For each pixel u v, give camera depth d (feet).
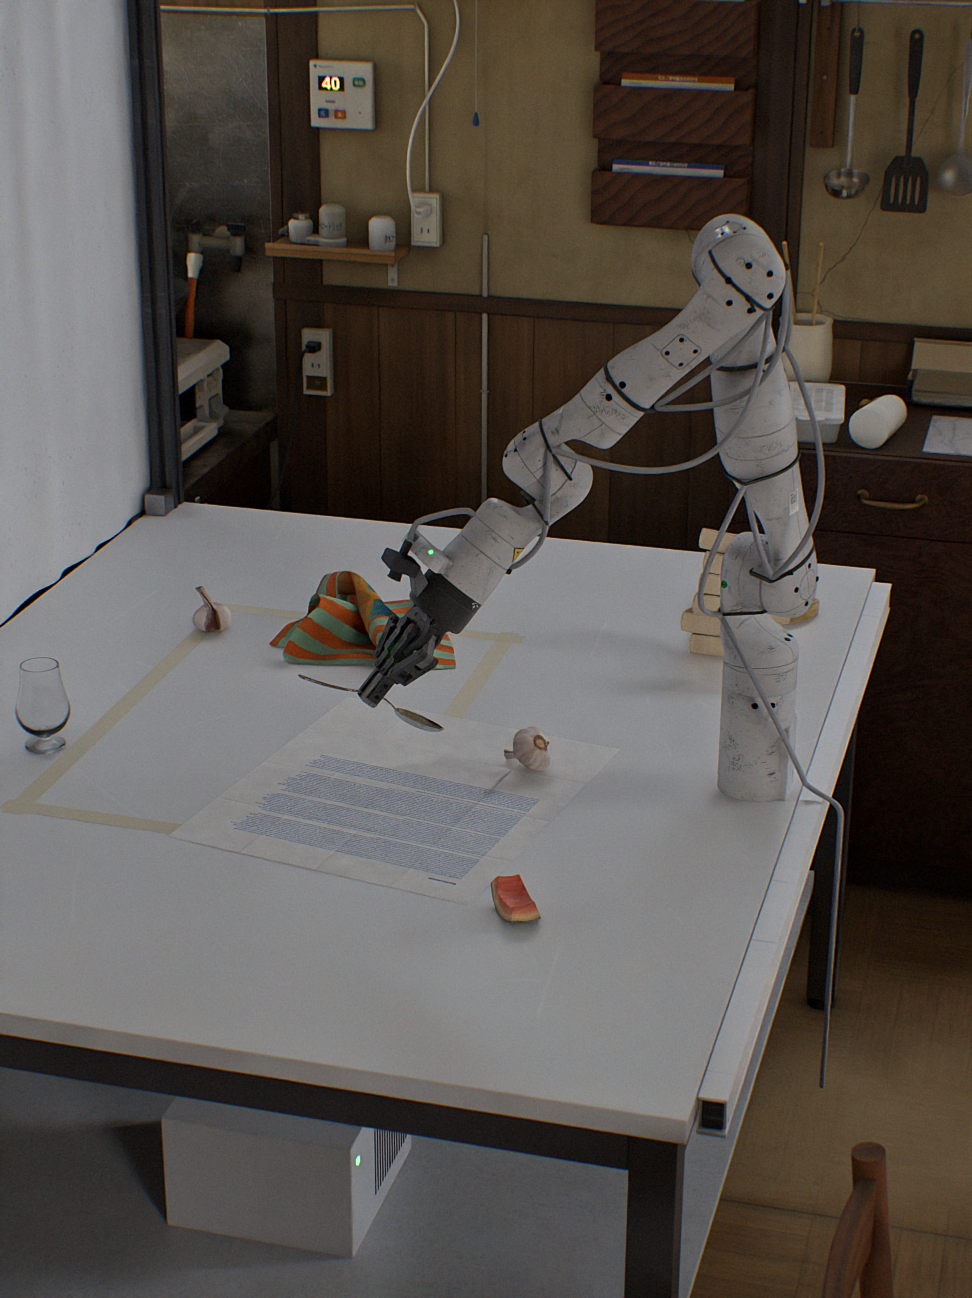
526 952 8.223
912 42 13.267
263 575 11.753
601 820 9.197
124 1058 7.803
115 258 11.982
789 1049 12.340
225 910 8.497
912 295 14.055
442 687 10.430
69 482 11.730
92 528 12.013
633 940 8.306
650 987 8.003
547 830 9.113
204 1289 9.237
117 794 9.393
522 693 10.371
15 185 10.809
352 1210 9.339
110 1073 7.843
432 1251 9.471
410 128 14.481
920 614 13.197
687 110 13.784
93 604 11.364
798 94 13.767
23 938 8.297
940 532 12.985
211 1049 7.648
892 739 13.529
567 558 12.010
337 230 14.608
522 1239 9.548
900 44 13.525
